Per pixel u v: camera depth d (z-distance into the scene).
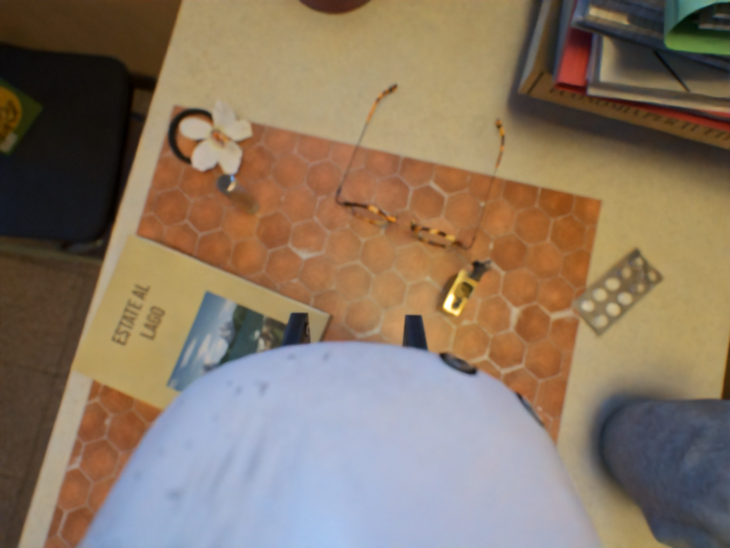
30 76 0.722
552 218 0.381
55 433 0.370
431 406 0.051
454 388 0.056
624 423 0.327
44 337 1.135
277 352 0.062
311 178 0.388
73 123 0.713
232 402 0.053
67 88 0.719
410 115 0.395
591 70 0.269
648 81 0.255
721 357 0.369
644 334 0.372
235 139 0.381
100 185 0.701
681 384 0.368
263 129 0.393
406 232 0.382
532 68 0.318
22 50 0.729
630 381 0.368
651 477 0.271
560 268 0.377
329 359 0.058
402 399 0.051
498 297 0.375
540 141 0.391
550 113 0.394
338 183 0.387
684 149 0.389
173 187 0.389
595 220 0.381
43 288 1.148
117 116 0.713
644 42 0.255
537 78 0.324
